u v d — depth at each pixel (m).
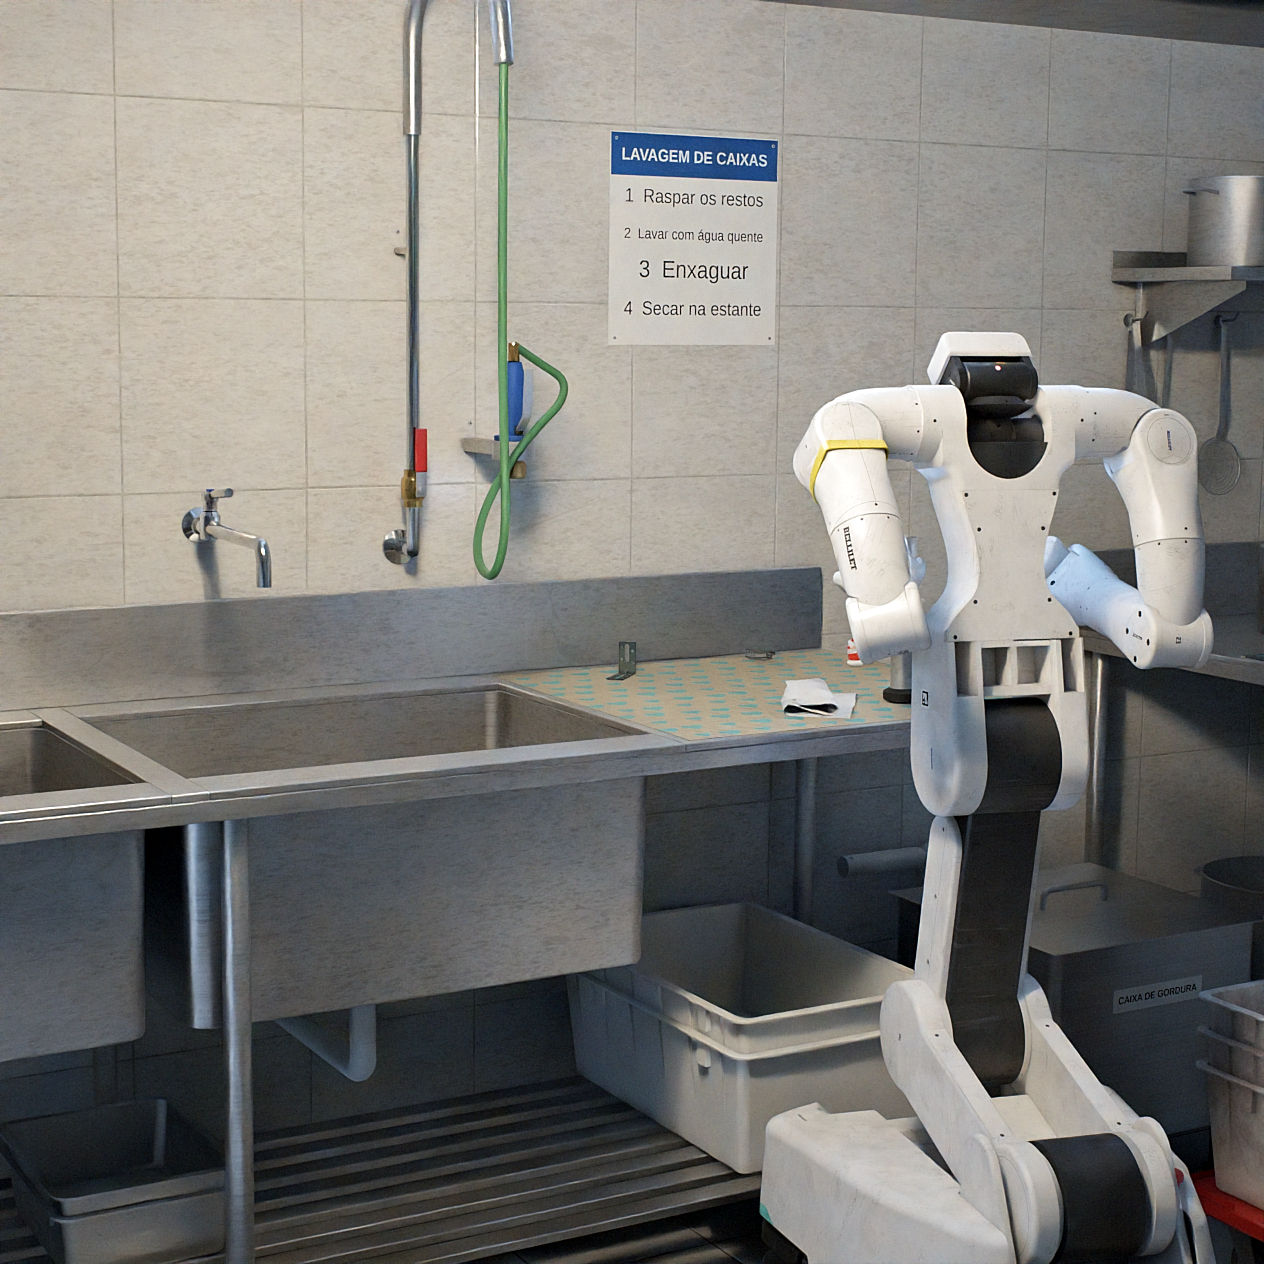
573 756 3.056
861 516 2.798
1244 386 4.540
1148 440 3.005
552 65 3.685
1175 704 4.552
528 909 3.155
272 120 3.460
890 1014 3.145
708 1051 3.417
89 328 3.358
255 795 2.833
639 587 3.868
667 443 3.882
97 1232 2.992
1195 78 4.376
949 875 3.023
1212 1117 3.448
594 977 3.724
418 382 3.562
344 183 3.530
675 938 3.932
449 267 3.637
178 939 2.949
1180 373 4.450
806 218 3.967
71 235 3.328
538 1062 3.905
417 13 3.467
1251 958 3.901
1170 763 4.565
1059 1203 2.753
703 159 3.846
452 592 3.691
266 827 2.940
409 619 3.658
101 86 3.323
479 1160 3.449
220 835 2.874
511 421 3.535
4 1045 2.805
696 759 3.156
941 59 4.070
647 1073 3.610
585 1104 3.710
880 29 3.997
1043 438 2.994
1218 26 0.497
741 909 3.996
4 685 3.341
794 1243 3.052
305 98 3.482
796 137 3.937
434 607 3.678
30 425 3.332
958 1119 2.934
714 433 3.927
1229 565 4.554
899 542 2.799
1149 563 2.981
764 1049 3.362
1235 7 0.470
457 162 3.622
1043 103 4.198
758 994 3.948
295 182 3.490
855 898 4.206
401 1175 3.384
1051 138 4.217
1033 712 2.973
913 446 2.936
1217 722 4.616
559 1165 3.433
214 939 2.925
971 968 3.062
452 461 3.682
